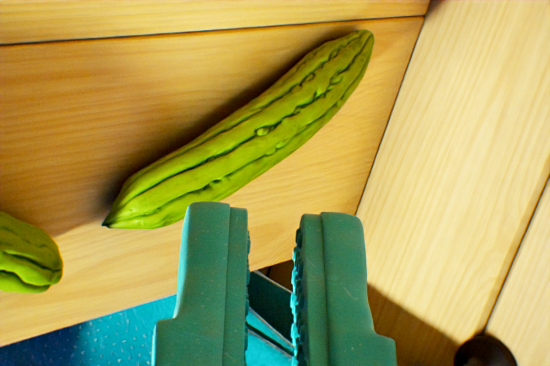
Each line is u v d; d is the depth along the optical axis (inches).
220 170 23.18
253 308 31.08
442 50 28.51
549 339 27.76
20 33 19.53
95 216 23.23
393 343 7.45
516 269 28.06
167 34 22.25
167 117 23.35
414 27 28.44
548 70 26.77
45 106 20.77
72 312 24.19
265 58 24.73
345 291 7.82
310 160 27.96
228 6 23.05
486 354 28.50
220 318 7.44
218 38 23.30
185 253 8.06
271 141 23.76
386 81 28.72
